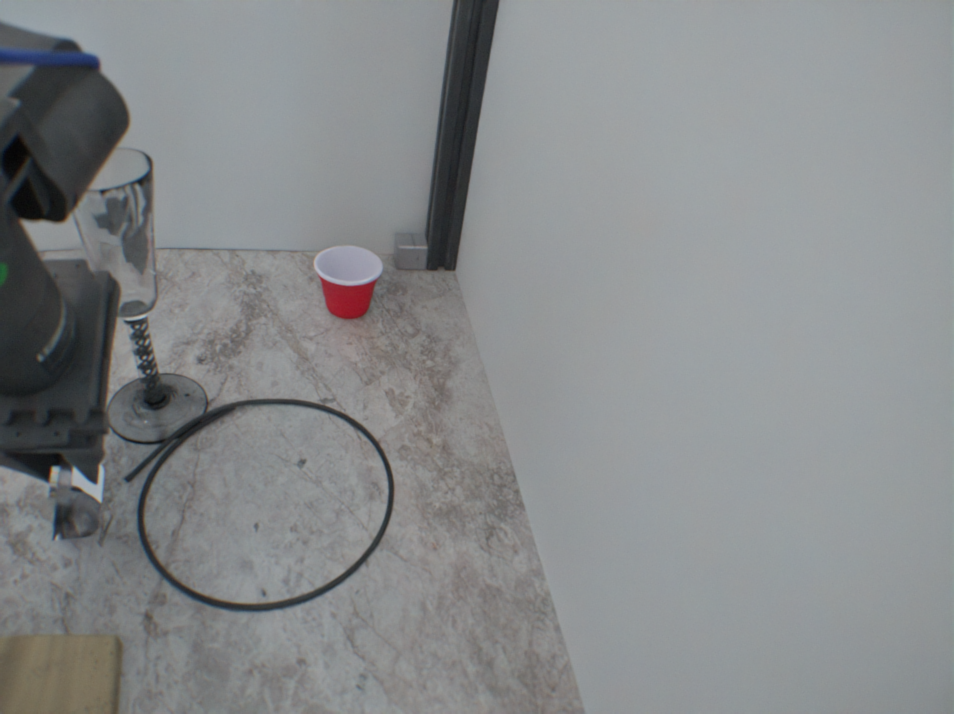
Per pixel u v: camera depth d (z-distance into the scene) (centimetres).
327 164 57.5
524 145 43.1
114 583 35.6
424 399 50.7
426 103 55.5
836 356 17.6
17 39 22.0
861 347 16.7
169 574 36.4
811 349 18.5
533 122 41.3
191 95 50.8
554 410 38.6
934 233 14.1
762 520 20.7
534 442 42.3
